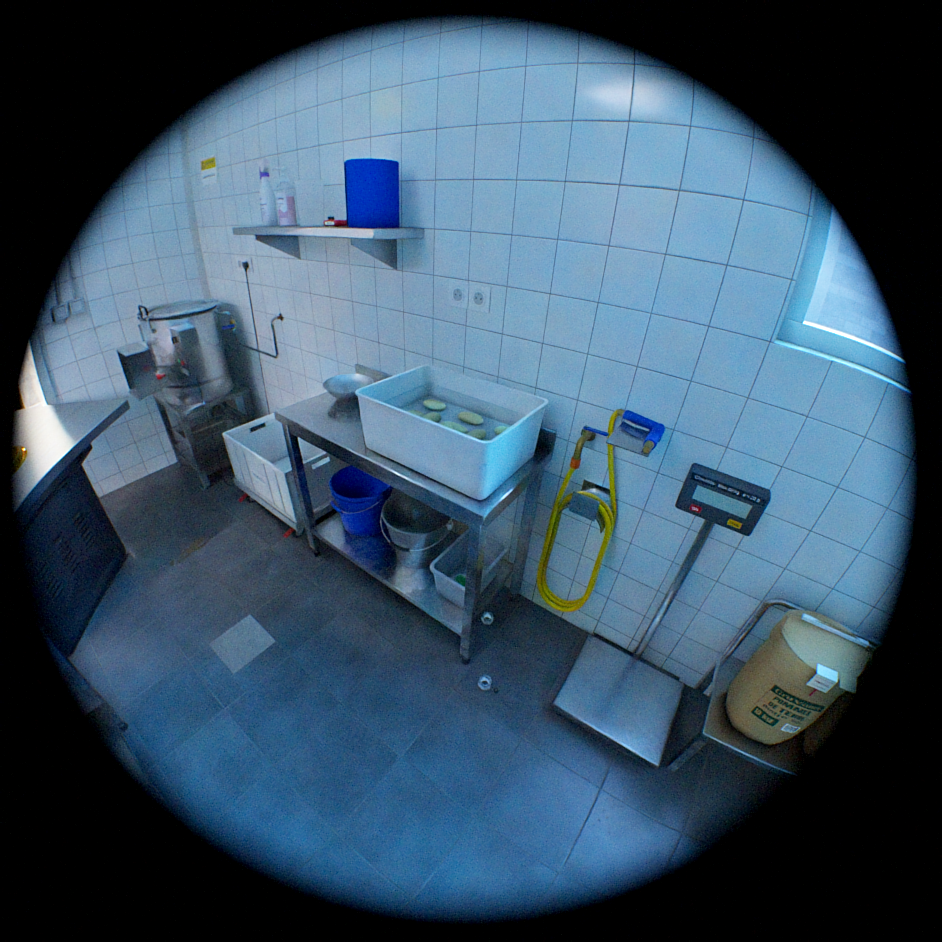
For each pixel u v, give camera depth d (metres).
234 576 1.816
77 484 1.545
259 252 1.888
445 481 1.156
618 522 1.352
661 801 1.119
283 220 1.465
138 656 1.418
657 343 1.036
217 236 2.059
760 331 0.877
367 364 1.766
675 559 1.279
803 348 0.861
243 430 2.134
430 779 1.178
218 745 1.194
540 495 1.504
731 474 1.061
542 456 1.335
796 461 0.943
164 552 1.900
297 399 2.258
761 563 1.106
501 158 1.048
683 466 1.136
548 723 1.346
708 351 0.968
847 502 0.897
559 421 1.319
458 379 1.406
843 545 0.940
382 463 1.250
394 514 1.709
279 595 1.748
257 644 1.534
